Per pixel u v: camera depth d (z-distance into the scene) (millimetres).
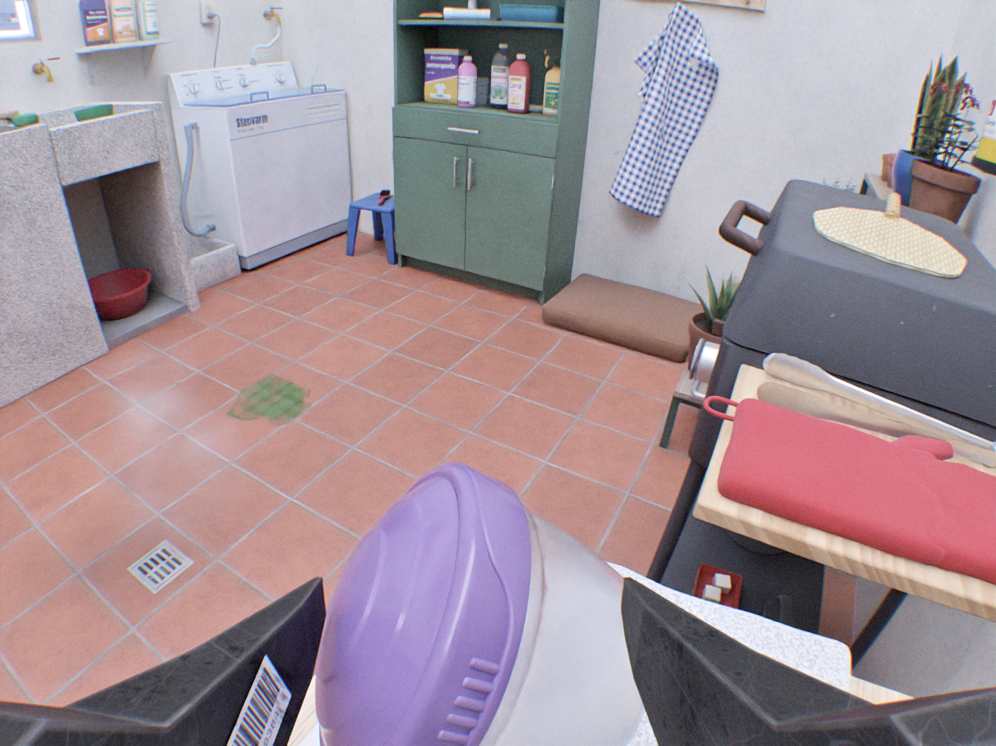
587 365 2045
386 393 1838
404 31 2218
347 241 2848
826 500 382
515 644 94
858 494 384
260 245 2646
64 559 1162
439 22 2081
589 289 2395
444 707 87
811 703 64
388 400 1805
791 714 63
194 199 2613
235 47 2625
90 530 1250
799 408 507
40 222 1594
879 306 511
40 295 1668
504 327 2269
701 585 991
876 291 510
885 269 521
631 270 2502
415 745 86
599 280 2508
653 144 2096
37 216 1579
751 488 399
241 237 2548
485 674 91
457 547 102
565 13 1825
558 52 2048
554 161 2098
